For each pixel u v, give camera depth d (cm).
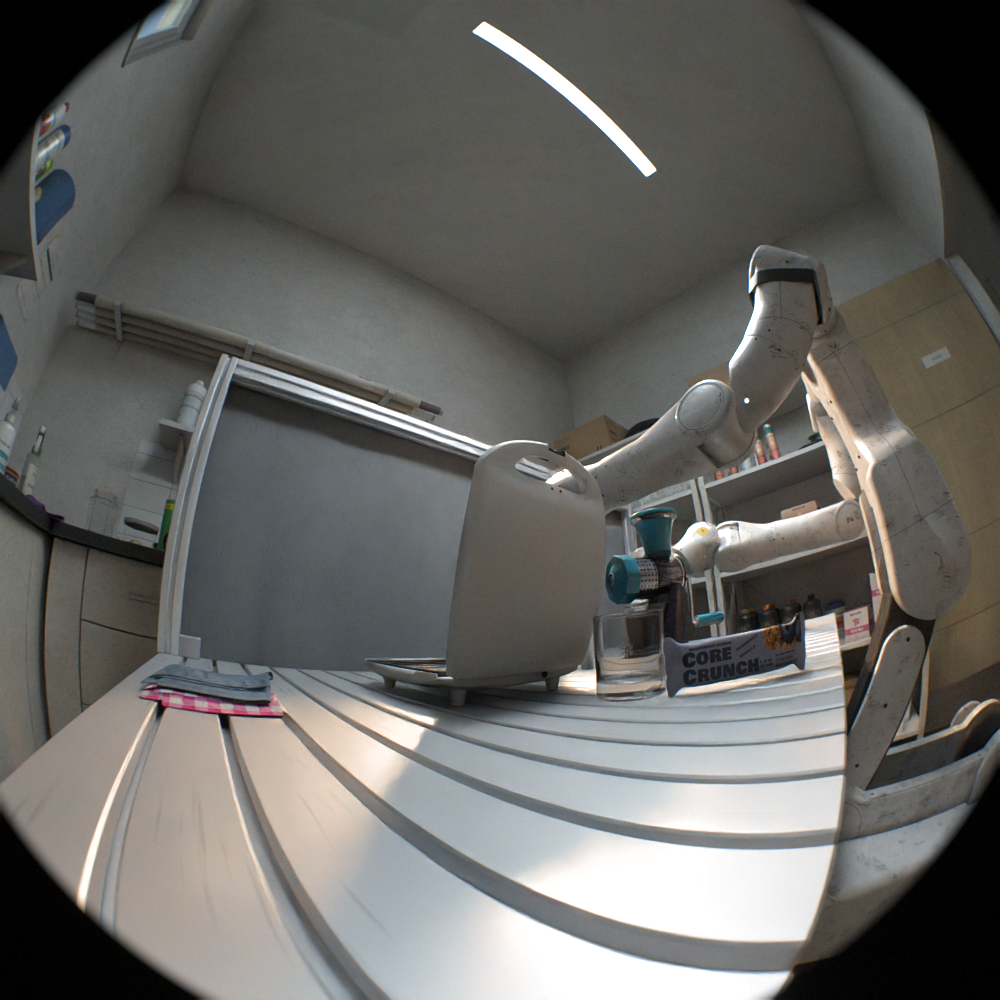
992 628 38.2
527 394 258.9
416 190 163.9
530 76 101.2
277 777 12.9
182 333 106.8
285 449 73.6
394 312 202.2
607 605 129.9
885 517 32.7
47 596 37.2
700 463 45.3
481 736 24.7
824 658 28.3
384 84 101.4
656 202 164.0
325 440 80.1
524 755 20.3
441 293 234.1
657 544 59.8
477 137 135.2
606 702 34.4
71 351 81.0
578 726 26.0
